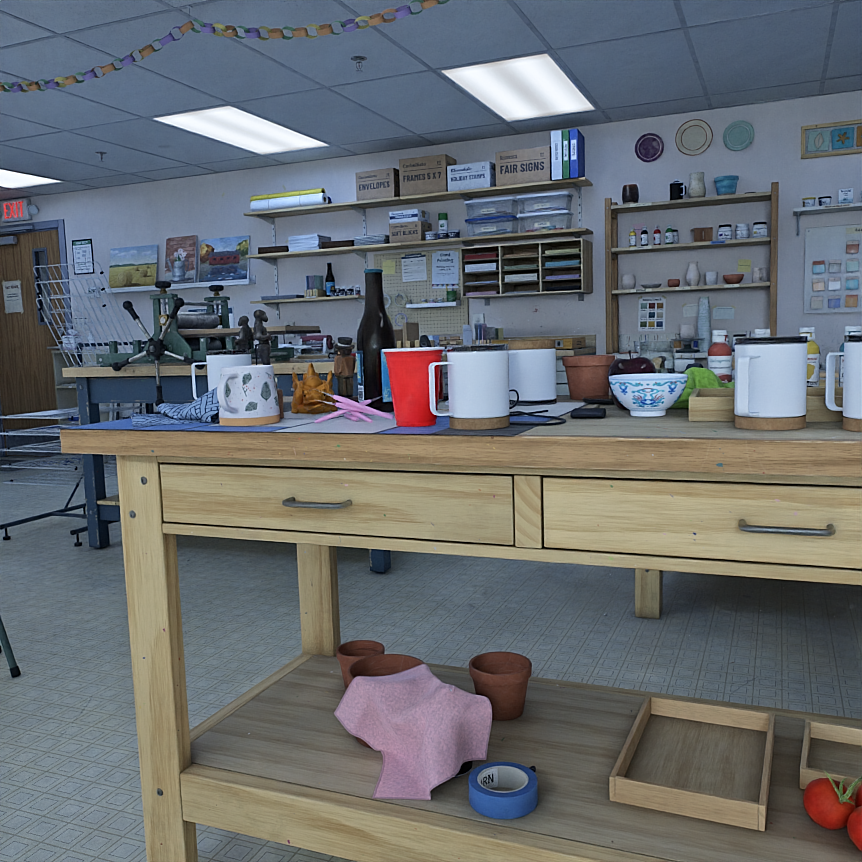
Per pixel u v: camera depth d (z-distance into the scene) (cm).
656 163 534.7
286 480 131.9
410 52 395.6
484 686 162.0
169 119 500.6
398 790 139.0
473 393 118.3
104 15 339.3
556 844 123.3
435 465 121.5
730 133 515.0
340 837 135.7
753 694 228.1
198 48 380.7
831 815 122.0
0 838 172.8
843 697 224.4
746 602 303.9
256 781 143.8
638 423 121.2
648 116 531.0
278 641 280.5
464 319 594.5
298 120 511.8
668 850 120.8
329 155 612.2
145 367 384.9
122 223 703.2
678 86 466.8
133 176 664.6
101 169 634.4
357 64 410.8
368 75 428.7
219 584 348.9
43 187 697.4
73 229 724.2
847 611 290.9
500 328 573.8
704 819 128.1
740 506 106.1
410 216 579.6
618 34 381.3
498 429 118.8
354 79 434.6
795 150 503.4
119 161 608.1
